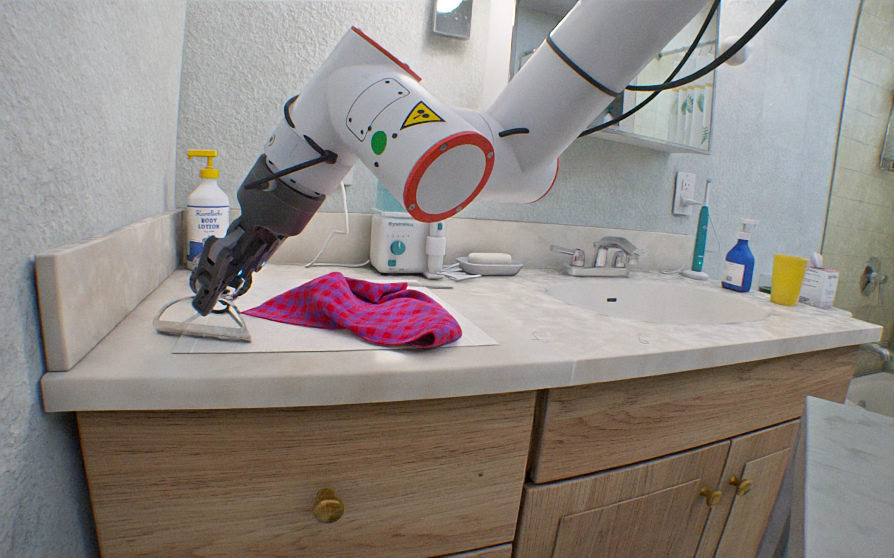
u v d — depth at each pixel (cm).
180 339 43.6
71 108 36.3
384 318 53.4
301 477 43.8
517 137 38.9
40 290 31.4
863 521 25.4
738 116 123.5
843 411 41.8
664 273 116.2
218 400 37.4
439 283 81.9
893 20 141.1
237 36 77.8
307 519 44.9
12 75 28.3
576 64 34.4
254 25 78.4
